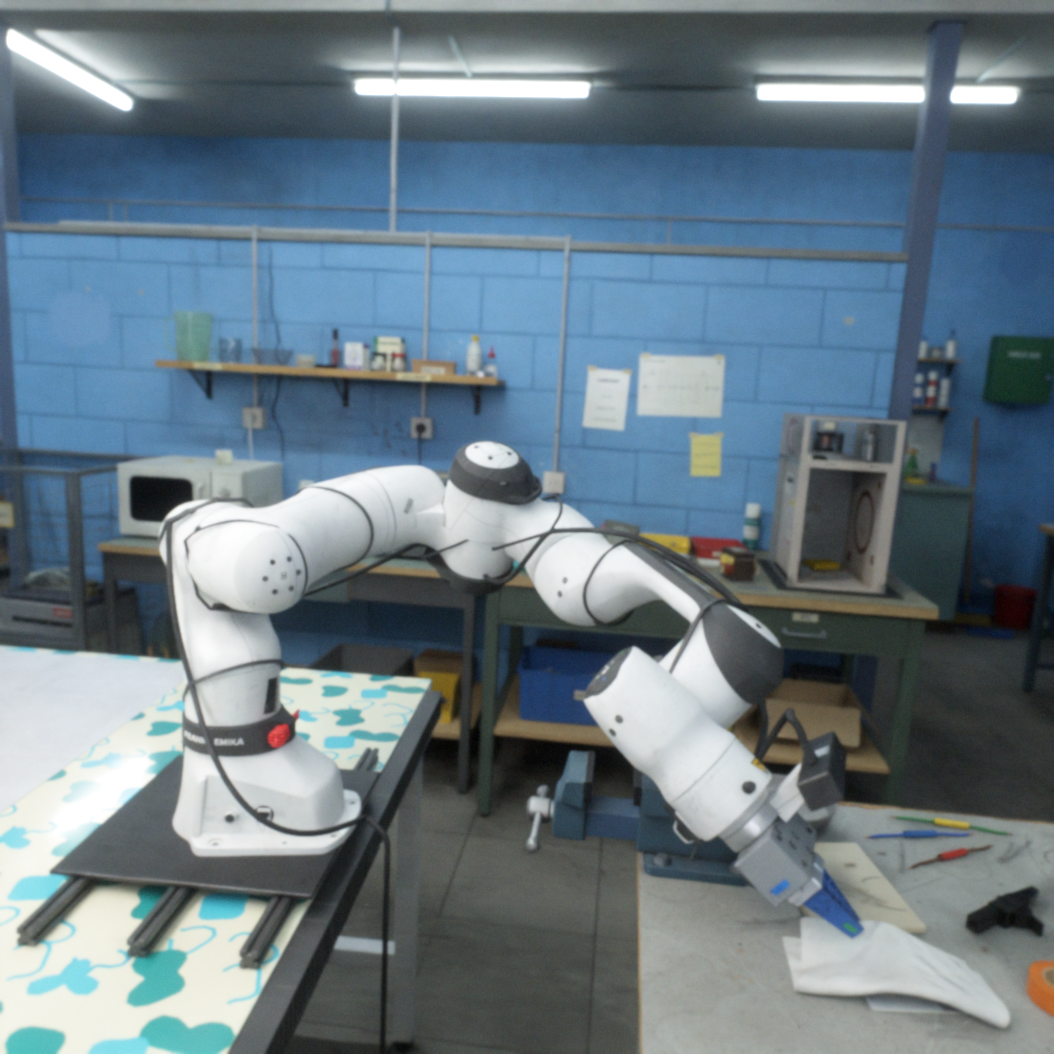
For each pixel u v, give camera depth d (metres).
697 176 5.292
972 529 5.462
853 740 2.519
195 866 0.941
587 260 2.972
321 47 3.966
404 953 1.687
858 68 3.883
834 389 2.946
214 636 0.982
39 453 3.320
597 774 3.000
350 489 1.052
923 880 0.901
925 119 2.774
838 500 2.775
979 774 3.161
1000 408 5.313
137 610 3.307
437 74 4.217
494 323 3.049
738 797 0.746
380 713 1.456
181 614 0.988
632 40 3.700
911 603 2.381
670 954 0.763
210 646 0.971
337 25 3.006
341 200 5.587
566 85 4.182
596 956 2.046
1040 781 3.129
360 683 1.591
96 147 5.725
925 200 2.814
